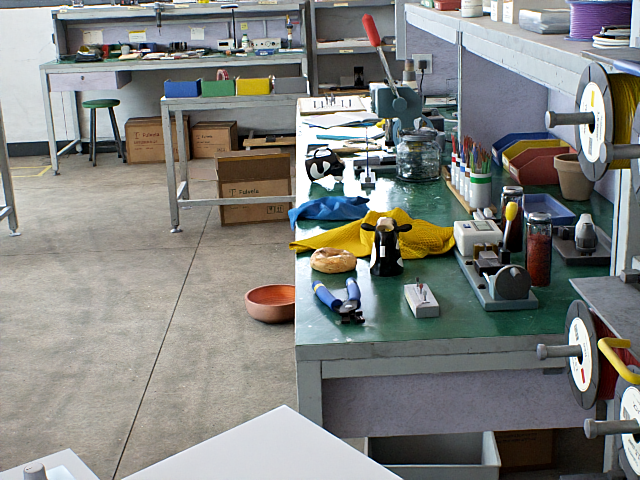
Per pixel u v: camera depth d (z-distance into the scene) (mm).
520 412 1447
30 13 6731
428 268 1678
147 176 6155
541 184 2273
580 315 1197
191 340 3358
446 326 1405
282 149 6902
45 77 6113
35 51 6815
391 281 1616
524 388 1434
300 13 6687
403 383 1426
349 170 2521
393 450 2251
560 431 2602
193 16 6717
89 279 4087
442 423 1449
